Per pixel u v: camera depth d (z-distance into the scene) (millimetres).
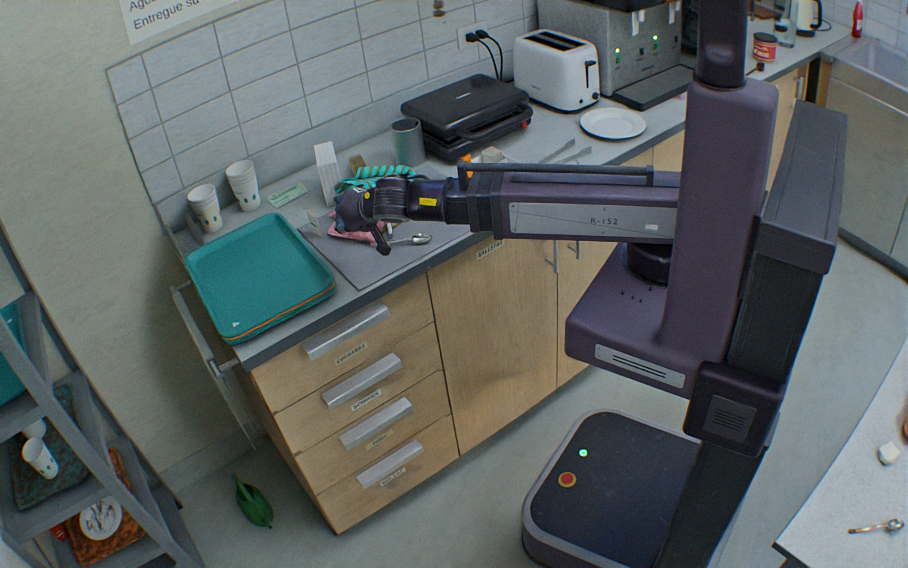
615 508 1551
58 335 1415
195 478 2021
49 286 1410
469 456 2031
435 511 1880
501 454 2024
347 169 1723
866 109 2156
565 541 1497
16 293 1344
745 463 971
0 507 1119
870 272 2441
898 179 2154
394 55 1775
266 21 1482
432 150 1707
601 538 1487
